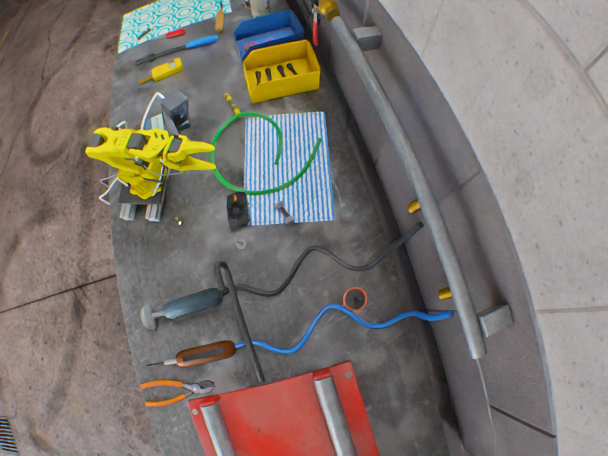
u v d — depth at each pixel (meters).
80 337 1.455
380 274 0.680
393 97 0.535
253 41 0.861
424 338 0.750
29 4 2.617
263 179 0.736
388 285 0.673
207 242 0.704
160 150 0.507
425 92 0.421
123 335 1.463
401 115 0.530
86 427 1.313
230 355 0.610
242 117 0.788
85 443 1.283
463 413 0.572
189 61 0.852
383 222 0.852
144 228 0.716
